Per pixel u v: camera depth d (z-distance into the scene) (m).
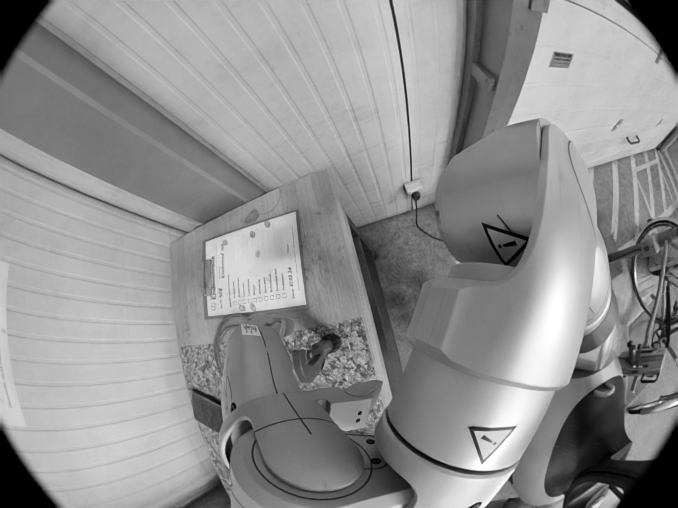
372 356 0.415
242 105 0.445
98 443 0.225
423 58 0.401
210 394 0.501
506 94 0.381
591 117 0.450
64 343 0.279
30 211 0.223
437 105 0.563
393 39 0.350
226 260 0.561
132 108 0.282
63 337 0.283
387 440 0.057
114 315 0.487
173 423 0.519
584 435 0.073
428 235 1.261
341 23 0.303
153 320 0.634
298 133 0.587
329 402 0.123
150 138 0.337
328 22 0.297
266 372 0.110
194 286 0.588
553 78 0.330
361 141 0.678
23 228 0.197
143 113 0.313
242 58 0.330
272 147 0.613
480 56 0.349
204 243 0.603
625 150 0.676
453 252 0.101
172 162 0.418
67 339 0.294
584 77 0.280
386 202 1.147
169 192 0.507
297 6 0.252
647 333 0.294
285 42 0.324
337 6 0.265
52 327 0.255
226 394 0.108
